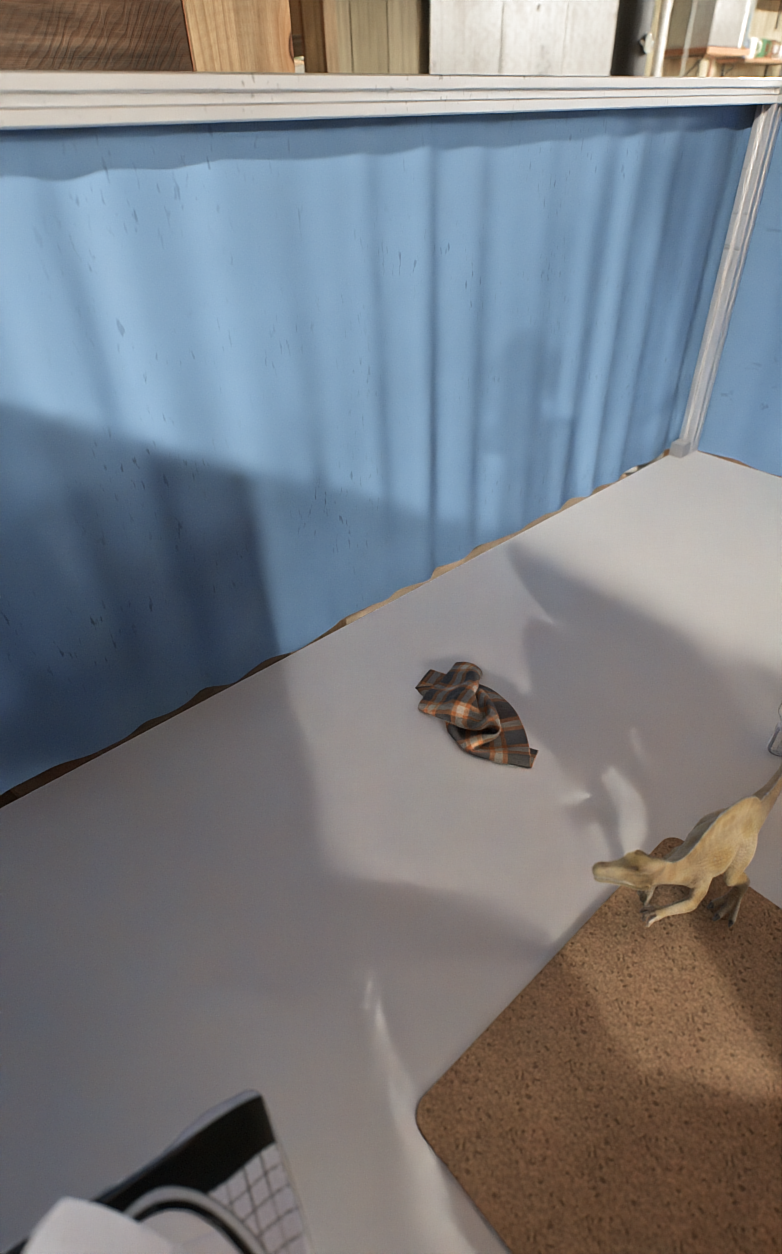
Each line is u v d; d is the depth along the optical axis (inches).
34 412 22.25
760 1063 19.61
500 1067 19.64
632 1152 18.00
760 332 47.35
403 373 32.06
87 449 23.76
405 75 23.95
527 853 25.35
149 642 29.05
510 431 39.41
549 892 24.09
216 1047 20.28
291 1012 21.03
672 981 21.47
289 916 23.52
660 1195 17.29
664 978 21.55
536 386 39.07
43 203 19.90
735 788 27.58
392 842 25.81
